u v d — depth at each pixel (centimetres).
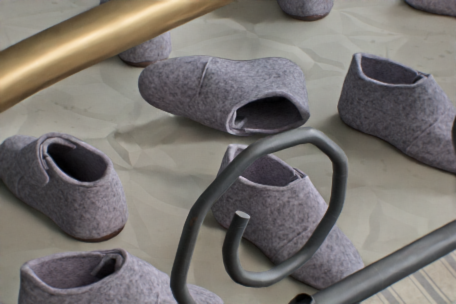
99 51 49.4
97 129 100.8
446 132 97.1
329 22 115.2
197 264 88.2
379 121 99.3
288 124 100.5
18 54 47.9
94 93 104.9
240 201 88.6
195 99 99.0
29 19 114.2
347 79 100.5
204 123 99.5
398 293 87.5
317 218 86.7
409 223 92.4
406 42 112.7
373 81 98.4
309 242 66.4
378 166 97.8
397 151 99.5
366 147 99.8
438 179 96.7
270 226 87.2
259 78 99.1
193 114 99.6
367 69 102.3
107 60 109.0
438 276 89.2
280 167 90.0
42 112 102.5
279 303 85.2
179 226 91.5
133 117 102.3
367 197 94.7
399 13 116.8
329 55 110.6
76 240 90.0
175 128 101.2
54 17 114.6
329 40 112.6
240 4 117.3
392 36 113.5
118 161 97.5
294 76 99.9
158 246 89.6
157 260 88.4
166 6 50.7
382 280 71.4
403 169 97.6
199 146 99.4
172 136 100.4
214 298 82.5
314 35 113.3
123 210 89.6
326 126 102.0
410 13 116.8
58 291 78.5
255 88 98.3
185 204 93.5
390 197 94.7
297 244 86.3
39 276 81.8
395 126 98.4
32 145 90.7
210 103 98.4
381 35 113.6
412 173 97.2
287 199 86.6
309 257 66.4
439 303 87.7
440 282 88.9
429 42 112.8
